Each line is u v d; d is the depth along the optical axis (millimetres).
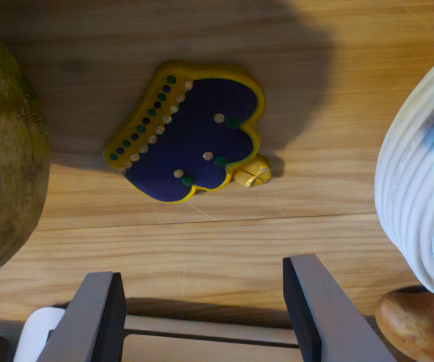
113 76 213
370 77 218
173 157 236
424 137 198
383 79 219
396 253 311
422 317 312
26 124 166
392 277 330
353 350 87
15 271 312
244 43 204
